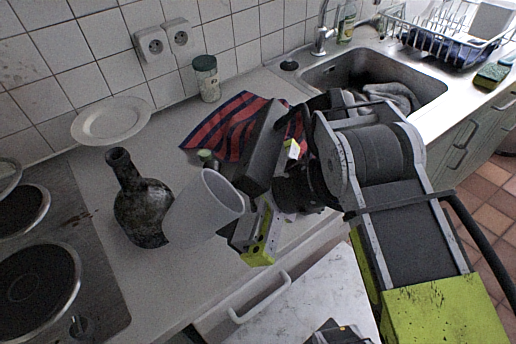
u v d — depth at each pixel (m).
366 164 0.235
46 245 0.618
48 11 0.638
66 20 0.665
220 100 0.945
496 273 0.198
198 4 0.814
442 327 0.191
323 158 0.277
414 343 0.187
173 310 0.534
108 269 0.588
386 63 1.090
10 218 0.670
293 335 0.608
